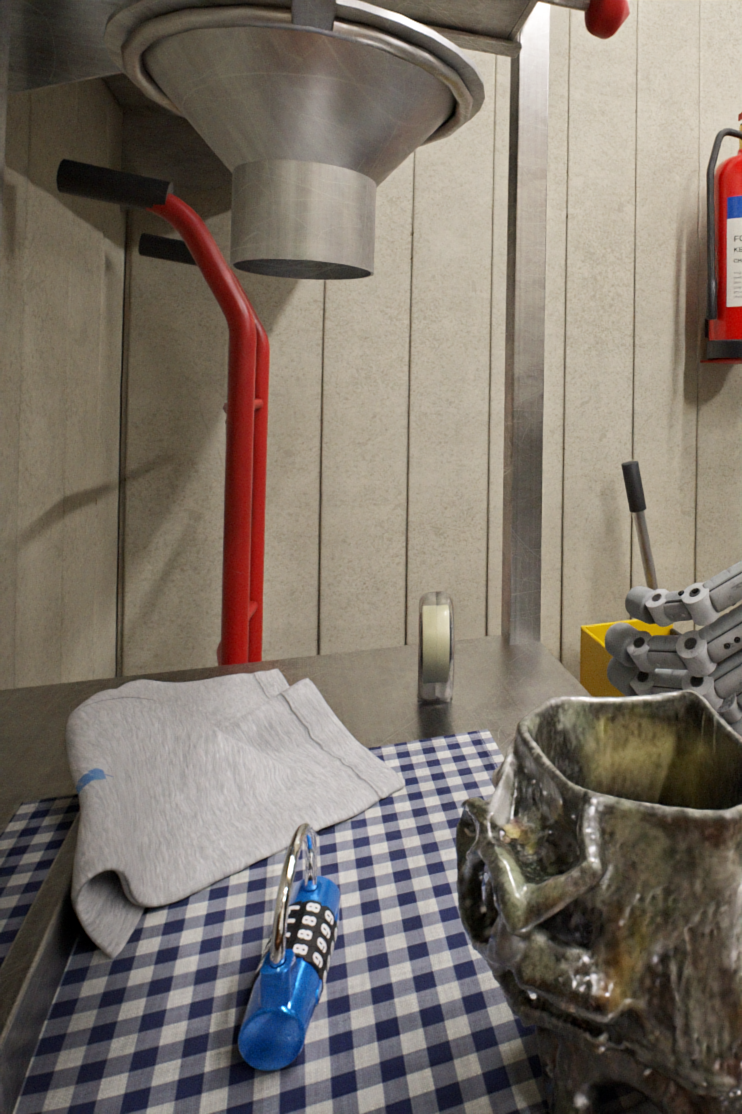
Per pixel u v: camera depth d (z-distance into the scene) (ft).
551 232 4.295
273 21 0.905
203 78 0.988
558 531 4.289
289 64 0.965
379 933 0.968
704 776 0.837
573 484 4.327
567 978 0.636
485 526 4.126
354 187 1.105
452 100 1.187
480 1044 0.805
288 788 1.289
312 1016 0.795
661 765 0.874
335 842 1.161
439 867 1.106
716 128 4.732
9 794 1.276
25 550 2.258
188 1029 0.814
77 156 2.686
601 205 4.418
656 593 1.329
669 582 4.560
